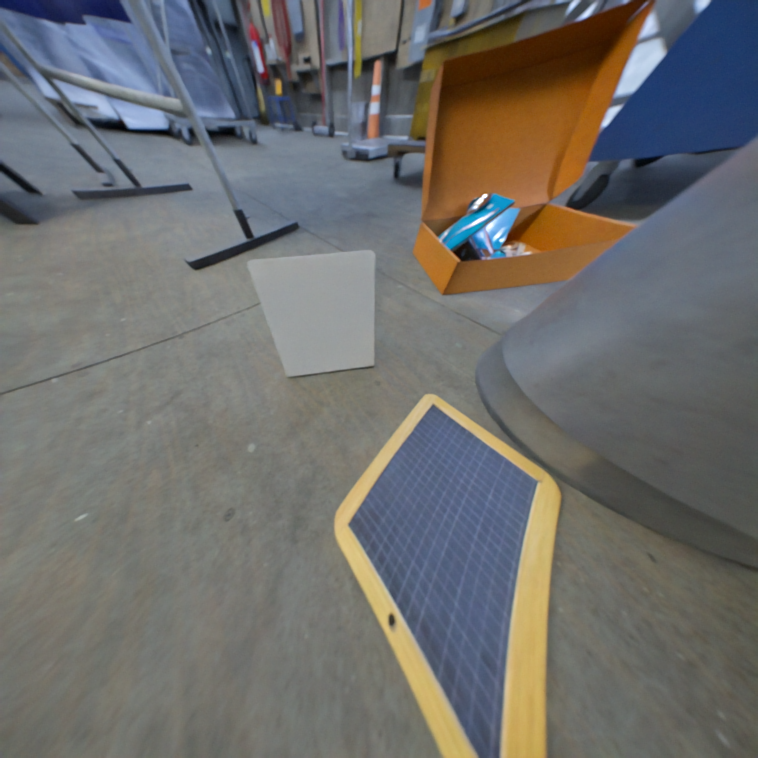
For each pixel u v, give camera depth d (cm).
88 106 233.0
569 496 25.6
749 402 14.7
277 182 142.4
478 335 42.7
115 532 25.1
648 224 19.3
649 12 51.4
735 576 23.3
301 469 27.4
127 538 24.7
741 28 57.8
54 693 20.3
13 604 23.2
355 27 236.6
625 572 22.6
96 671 20.4
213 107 272.0
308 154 215.6
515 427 28.0
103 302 53.7
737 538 19.8
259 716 18.5
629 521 24.7
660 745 18.6
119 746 18.7
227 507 25.4
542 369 23.4
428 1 187.4
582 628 20.6
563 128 58.3
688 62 61.1
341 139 284.6
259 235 75.9
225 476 27.4
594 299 19.7
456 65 50.7
